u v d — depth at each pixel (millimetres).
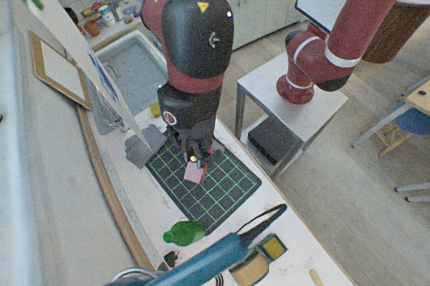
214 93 276
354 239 1285
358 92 1902
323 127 1174
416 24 1727
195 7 183
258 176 733
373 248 1242
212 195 715
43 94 638
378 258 1211
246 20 1920
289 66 819
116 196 733
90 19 1298
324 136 1709
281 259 590
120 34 1285
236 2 1660
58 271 310
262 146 1458
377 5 315
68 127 719
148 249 641
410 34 1815
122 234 637
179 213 696
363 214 1358
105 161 816
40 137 492
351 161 1571
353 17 349
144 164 788
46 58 787
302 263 575
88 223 489
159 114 881
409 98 981
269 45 2328
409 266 1180
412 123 1210
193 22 190
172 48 218
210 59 223
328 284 535
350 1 337
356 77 2001
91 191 622
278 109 919
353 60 446
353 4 333
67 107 811
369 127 1556
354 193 1444
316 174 1561
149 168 784
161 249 641
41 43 833
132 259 580
